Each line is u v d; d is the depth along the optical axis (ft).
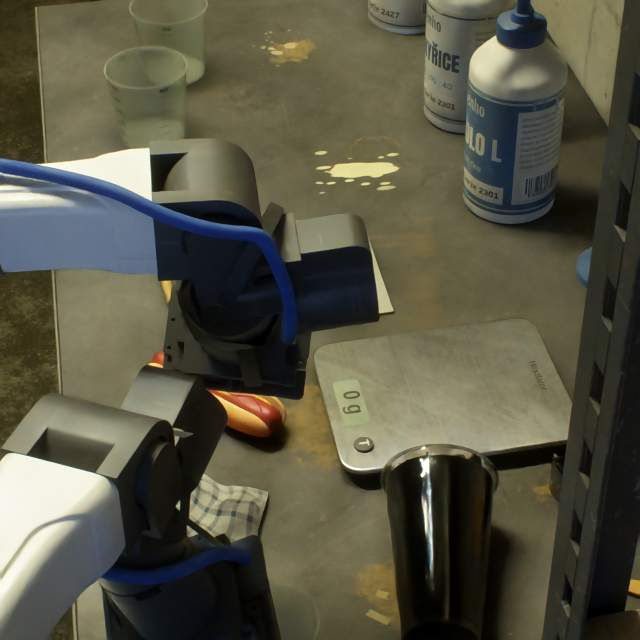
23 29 11.974
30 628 2.173
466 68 5.192
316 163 5.255
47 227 2.682
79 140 5.401
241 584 2.910
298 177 5.187
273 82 5.704
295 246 2.839
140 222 2.664
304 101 5.589
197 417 2.724
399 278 4.723
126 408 2.663
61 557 2.216
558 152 4.857
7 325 9.014
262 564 2.929
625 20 1.357
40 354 8.795
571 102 5.549
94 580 2.343
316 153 5.300
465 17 5.059
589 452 1.756
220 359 3.156
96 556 2.313
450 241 4.874
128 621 2.839
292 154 5.303
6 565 2.151
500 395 4.196
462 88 5.249
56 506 2.248
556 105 4.679
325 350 4.363
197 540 2.950
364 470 3.974
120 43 5.967
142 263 2.728
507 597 3.696
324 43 5.939
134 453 2.345
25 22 12.067
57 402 2.447
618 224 1.469
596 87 5.581
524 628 3.620
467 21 5.068
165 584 2.652
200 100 5.608
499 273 4.735
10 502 2.255
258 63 5.822
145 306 4.633
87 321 4.580
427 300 4.632
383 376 4.268
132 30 6.051
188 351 3.197
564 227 4.925
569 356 4.411
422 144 5.340
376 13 5.999
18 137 10.694
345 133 5.407
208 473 4.054
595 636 1.929
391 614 3.660
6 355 8.793
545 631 1.974
